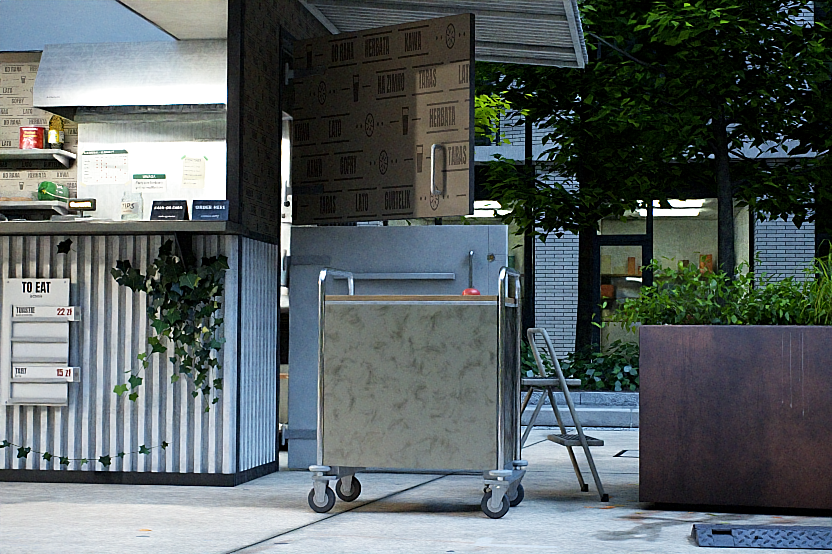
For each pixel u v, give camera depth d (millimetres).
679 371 5374
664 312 5751
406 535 4658
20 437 6302
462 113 6346
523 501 5658
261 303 6589
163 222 5986
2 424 6308
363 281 6870
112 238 6289
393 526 4879
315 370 6895
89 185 8987
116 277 6199
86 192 8988
